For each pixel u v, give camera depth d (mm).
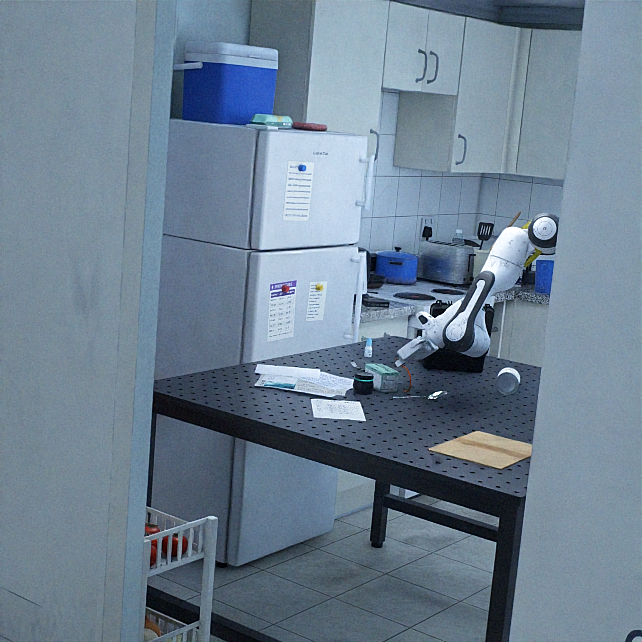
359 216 4601
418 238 6174
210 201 4293
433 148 5737
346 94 4950
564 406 1957
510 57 5945
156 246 2636
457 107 5641
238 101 4425
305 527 4681
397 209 5975
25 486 2837
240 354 4286
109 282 2594
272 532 4517
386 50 5116
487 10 6259
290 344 4401
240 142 4182
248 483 4349
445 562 4715
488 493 2892
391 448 3154
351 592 4349
